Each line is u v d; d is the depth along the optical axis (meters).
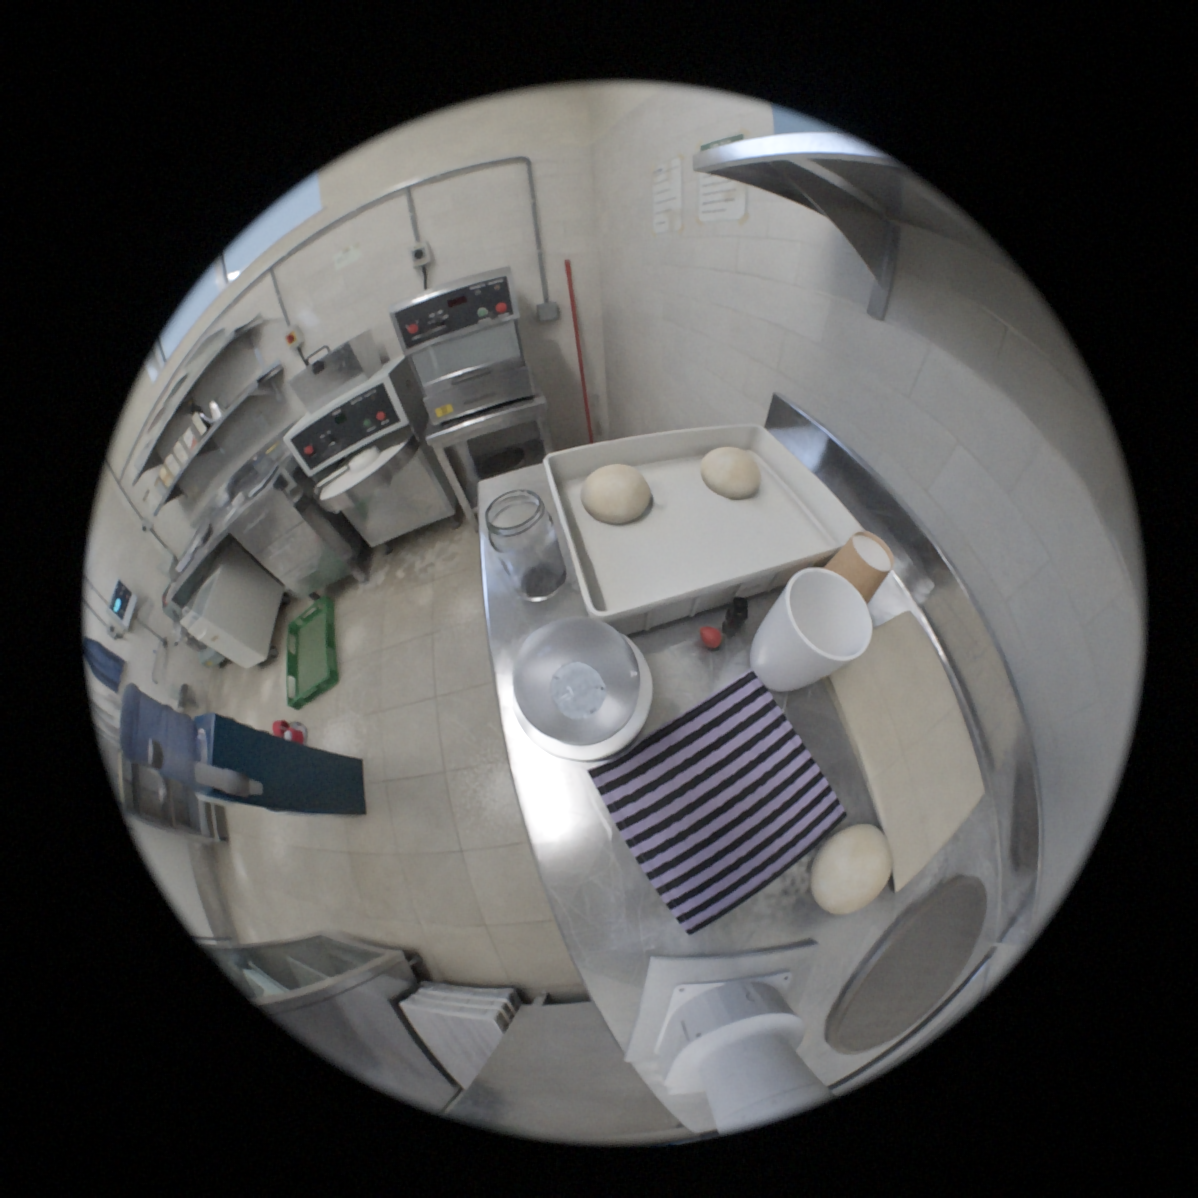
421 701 1.205
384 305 0.772
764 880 0.220
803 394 0.458
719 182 0.209
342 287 0.550
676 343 0.784
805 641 0.220
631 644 0.261
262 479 0.783
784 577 0.359
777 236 0.250
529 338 1.258
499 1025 0.336
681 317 0.686
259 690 1.195
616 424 1.729
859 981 0.109
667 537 0.422
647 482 0.438
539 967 0.658
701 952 0.186
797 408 0.475
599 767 0.284
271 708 1.143
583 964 0.184
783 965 0.155
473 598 1.457
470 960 0.645
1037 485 0.109
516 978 0.619
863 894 0.156
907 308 0.163
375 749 1.087
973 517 0.230
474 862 0.881
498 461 1.616
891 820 0.221
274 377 0.690
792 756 0.282
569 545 0.342
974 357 0.116
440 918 0.737
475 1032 0.295
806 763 0.276
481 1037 0.283
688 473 0.493
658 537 0.422
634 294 0.849
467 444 1.654
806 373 0.423
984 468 0.186
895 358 0.239
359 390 0.813
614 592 0.381
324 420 0.821
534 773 0.290
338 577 1.362
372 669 1.280
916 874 0.178
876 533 0.409
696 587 0.309
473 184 0.363
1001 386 0.101
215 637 0.833
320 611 1.455
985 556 0.225
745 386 0.606
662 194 0.353
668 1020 0.129
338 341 0.791
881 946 0.134
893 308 0.184
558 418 1.756
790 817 0.250
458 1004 0.393
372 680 1.252
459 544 1.644
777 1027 0.075
